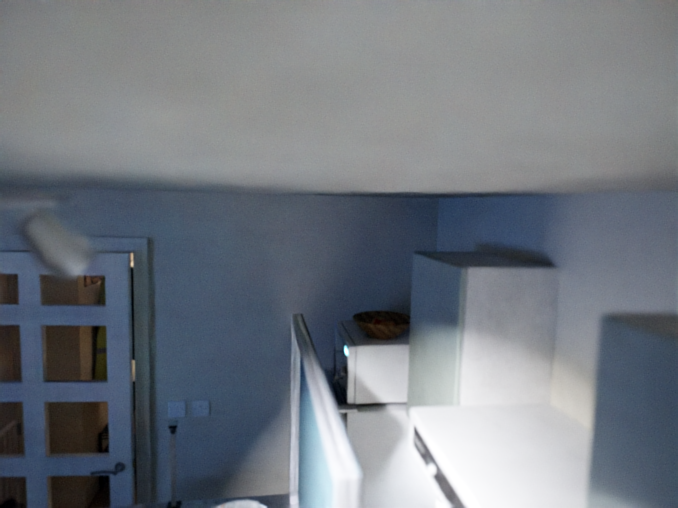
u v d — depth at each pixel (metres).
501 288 1.433
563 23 0.136
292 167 0.683
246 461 2.513
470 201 2.115
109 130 0.367
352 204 2.453
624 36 0.145
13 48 0.172
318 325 2.493
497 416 1.383
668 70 0.178
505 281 1.433
